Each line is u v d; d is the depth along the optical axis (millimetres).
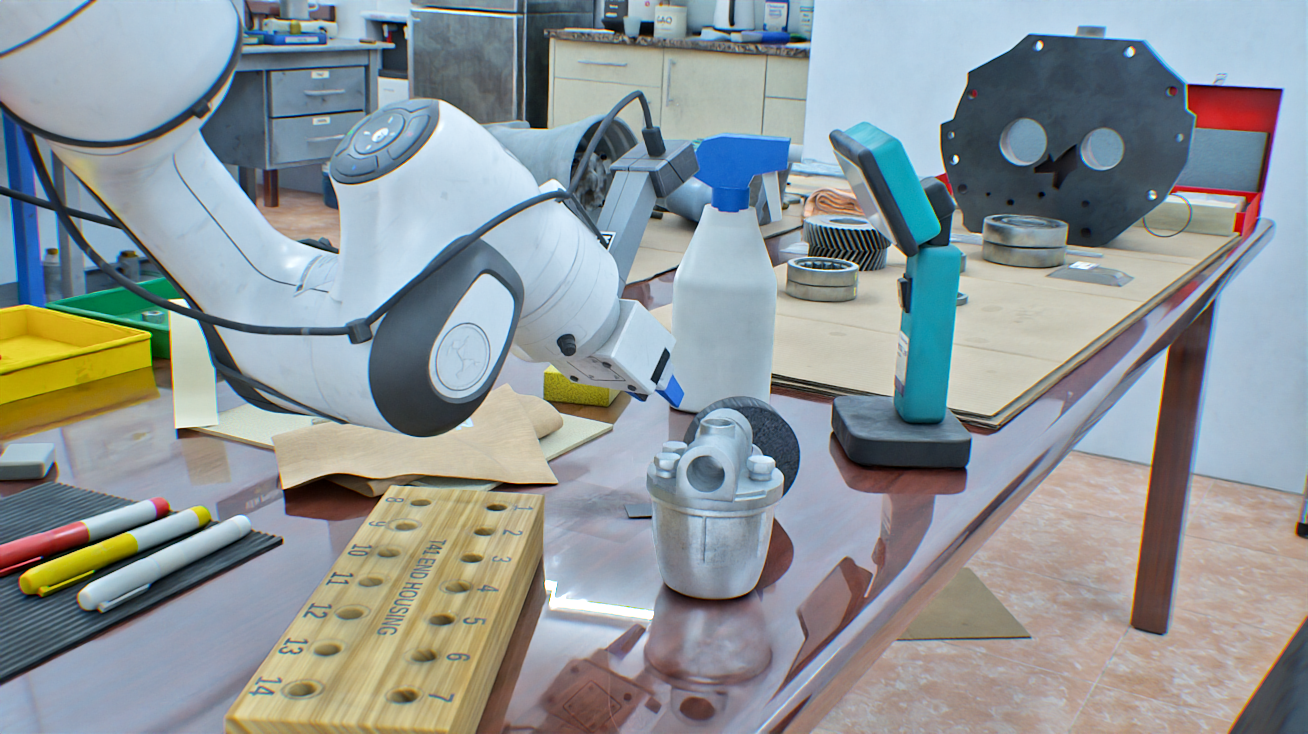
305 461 1112
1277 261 3331
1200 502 3334
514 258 819
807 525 1056
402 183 764
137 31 619
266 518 1028
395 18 6020
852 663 880
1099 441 3611
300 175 6968
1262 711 805
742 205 1263
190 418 1221
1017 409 1348
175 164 759
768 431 1054
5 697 781
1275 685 819
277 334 744
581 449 1197
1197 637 2655
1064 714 2355
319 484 1096
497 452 1152
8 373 1252
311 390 802
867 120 3724
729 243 1265
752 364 1284
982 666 2498
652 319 925
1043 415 1347
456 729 700
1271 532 3177
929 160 3667
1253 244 2299
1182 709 2394
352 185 772
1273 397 3397
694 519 898
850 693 2382
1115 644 2609
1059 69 2094
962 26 3558
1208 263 2083
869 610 924
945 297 1177
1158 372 3507
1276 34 3237
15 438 1170
